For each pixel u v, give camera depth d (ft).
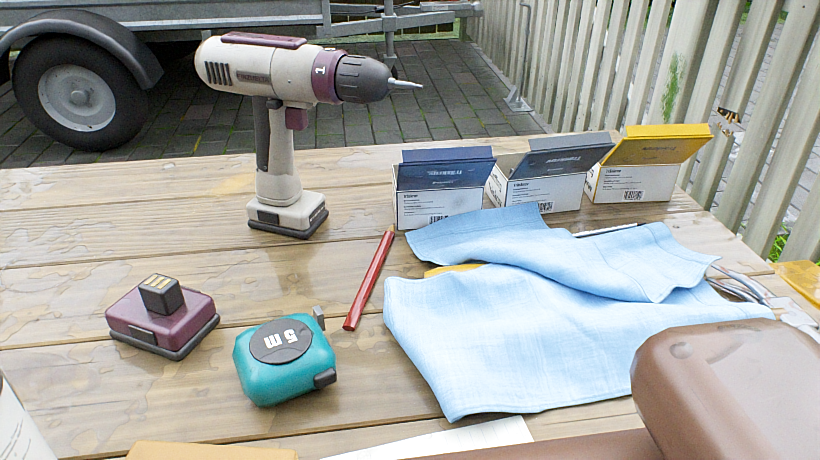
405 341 1.423
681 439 0.300
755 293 1.575
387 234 1.916
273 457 1.122
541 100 8.588
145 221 2.038
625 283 1.552
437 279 1.599
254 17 7.947
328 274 1.763
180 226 2.008
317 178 2.311
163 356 1.462
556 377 1.374
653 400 0.325
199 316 1.482
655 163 2.018
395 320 1.488
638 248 1.827
